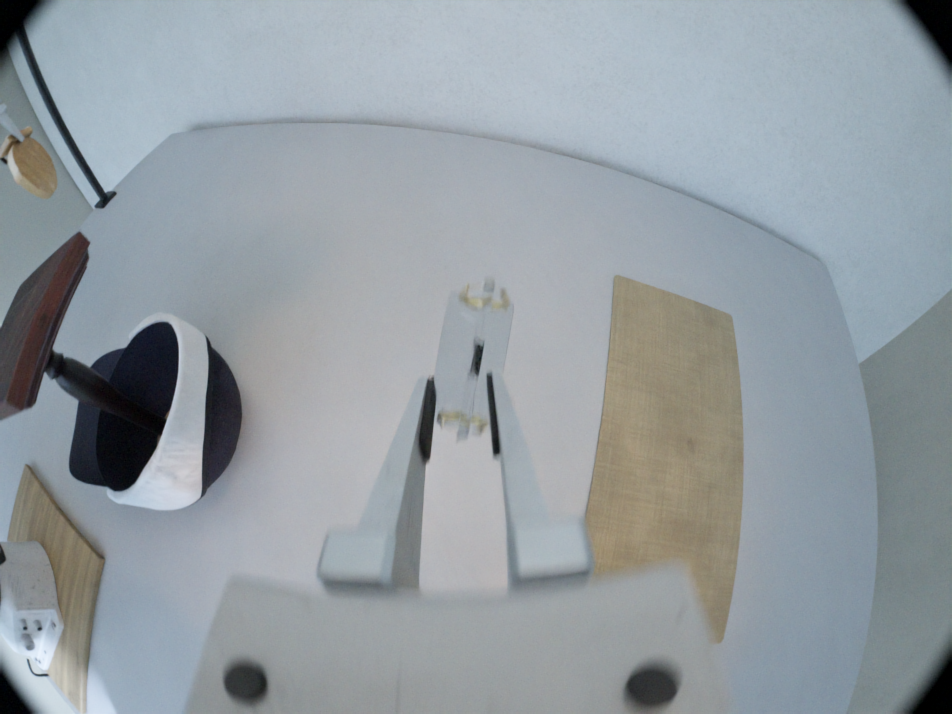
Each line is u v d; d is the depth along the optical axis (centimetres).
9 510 24.3
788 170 50.7
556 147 69.0
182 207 56.5
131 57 52.7
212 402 29.1
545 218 55.7
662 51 43.5
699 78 44.9
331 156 62.9
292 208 55.1
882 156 34.1
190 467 25.0
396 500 7.1
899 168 32.8
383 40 54.7
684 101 50.1
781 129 44.7
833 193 48.3
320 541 32.6
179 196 58.5
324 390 40.3
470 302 12.4
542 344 44.6
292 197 56.6
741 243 58.2
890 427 61.9
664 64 45.5
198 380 26.8
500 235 53.1
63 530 25.8
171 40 50.9
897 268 49.9
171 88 65.8
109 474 25.6
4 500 24.7
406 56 57.6
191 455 25.1
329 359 42.2
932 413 45.3
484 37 51.2
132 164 97.1
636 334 45.7
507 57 54.0
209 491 33.6
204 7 44.1
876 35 16.3
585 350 44.5
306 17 50.1
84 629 20.1
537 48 50.9
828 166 44.5
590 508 35.3
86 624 20.6
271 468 35.7
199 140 70.9
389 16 49.7
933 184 28.1
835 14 19.4
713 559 32.3
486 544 33.6
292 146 65.5
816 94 34.6
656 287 49.9
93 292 46.1
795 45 29.6
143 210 57.0
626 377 42.6
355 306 45.9
